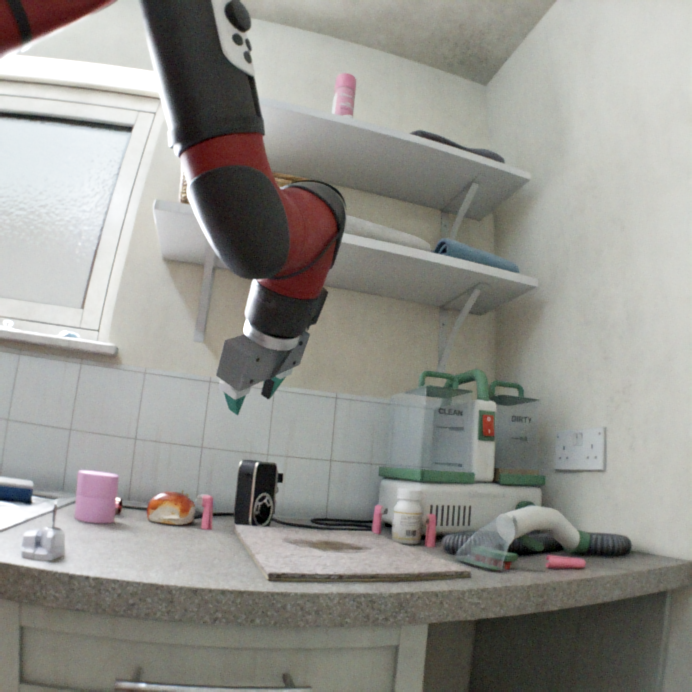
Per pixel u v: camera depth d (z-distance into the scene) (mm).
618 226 898
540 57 1210
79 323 1120
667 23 754
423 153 1095
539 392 1097
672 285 753
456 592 499
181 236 968
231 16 353
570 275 1038
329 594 461
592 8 984
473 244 1364
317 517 1079
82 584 395
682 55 725
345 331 1196
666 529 688
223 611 428
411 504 820
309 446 1107
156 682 397
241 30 366
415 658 510
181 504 773
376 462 1146
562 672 809
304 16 1304
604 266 931
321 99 1318
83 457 956
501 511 906
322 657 489
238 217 394
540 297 1141
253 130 381
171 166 1148
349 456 1130
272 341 576
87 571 410
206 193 389
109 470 968
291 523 927
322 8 1270
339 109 1105
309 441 1110
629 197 870
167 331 1071
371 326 1219
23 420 930
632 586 572
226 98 363
